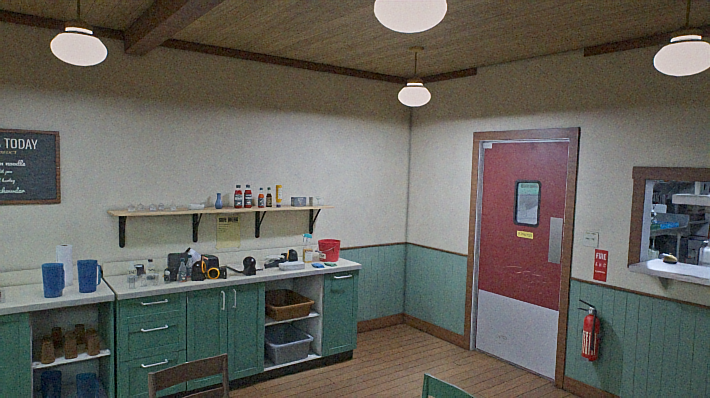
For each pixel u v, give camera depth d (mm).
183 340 3565
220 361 2451
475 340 4834
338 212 4978
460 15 3085
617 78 3626
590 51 3766
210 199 4191
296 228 4707
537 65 4159
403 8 1657
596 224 3781
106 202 3721
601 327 3767
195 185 4106
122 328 3315
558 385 4058
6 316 2928
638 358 3553
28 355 3010
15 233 3402
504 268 4535
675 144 3327
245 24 3422
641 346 3534
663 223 8539
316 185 4800
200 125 4091
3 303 2979
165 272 3540
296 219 4699
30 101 3392
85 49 2506
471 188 4754
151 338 3438
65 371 3622
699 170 3201
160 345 3479
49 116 3464
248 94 4315
